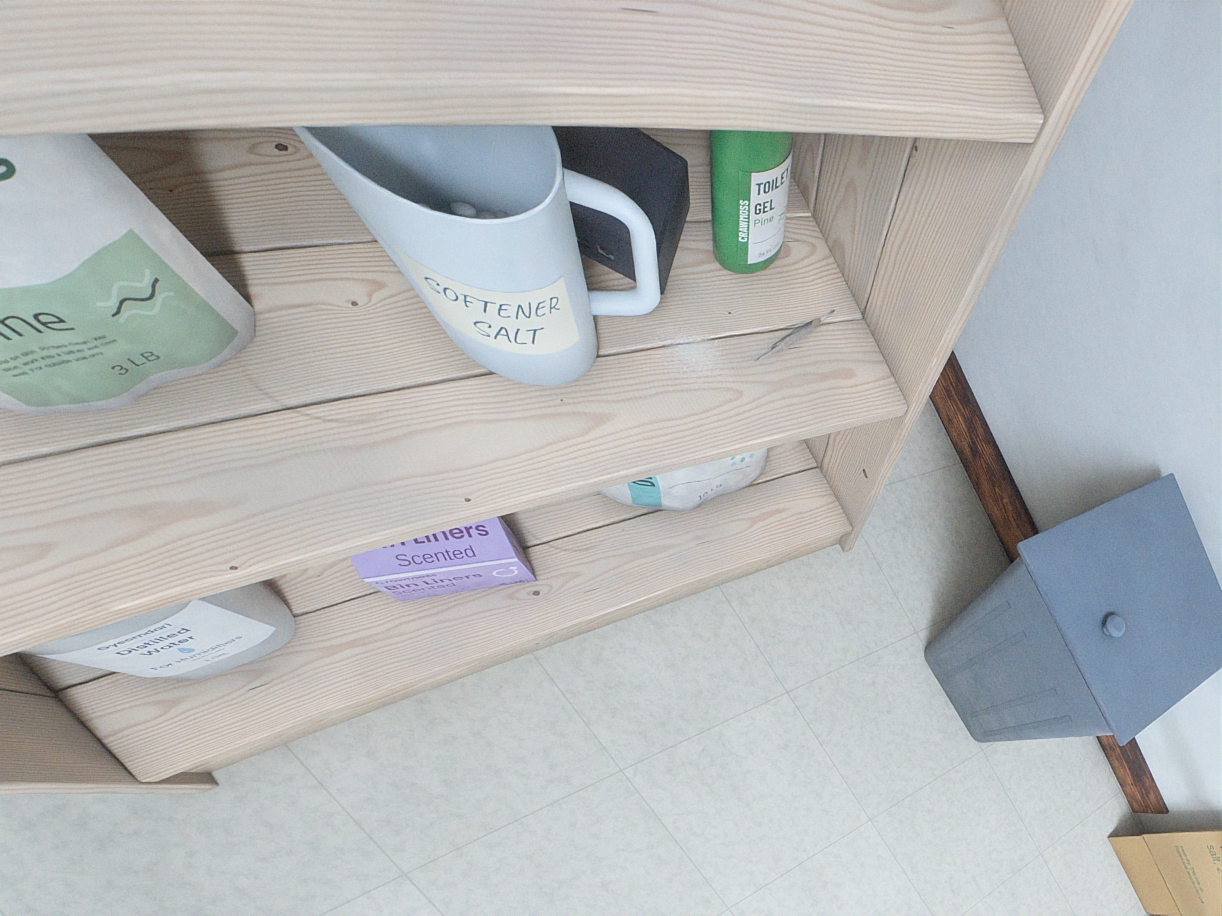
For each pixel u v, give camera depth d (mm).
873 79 319
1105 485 1003
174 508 383
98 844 628
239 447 400
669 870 951
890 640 1164
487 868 823
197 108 190
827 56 305
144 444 375
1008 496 1196
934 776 1217
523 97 239
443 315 421
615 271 525
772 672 1041
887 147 500
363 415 436
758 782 1028
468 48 224
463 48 223
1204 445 825
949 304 550
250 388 402
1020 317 939
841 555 1110
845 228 600
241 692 622
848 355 649
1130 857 1459
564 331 454
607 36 250
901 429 731
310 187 416
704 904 979
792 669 1060
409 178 392
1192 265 703
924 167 484
